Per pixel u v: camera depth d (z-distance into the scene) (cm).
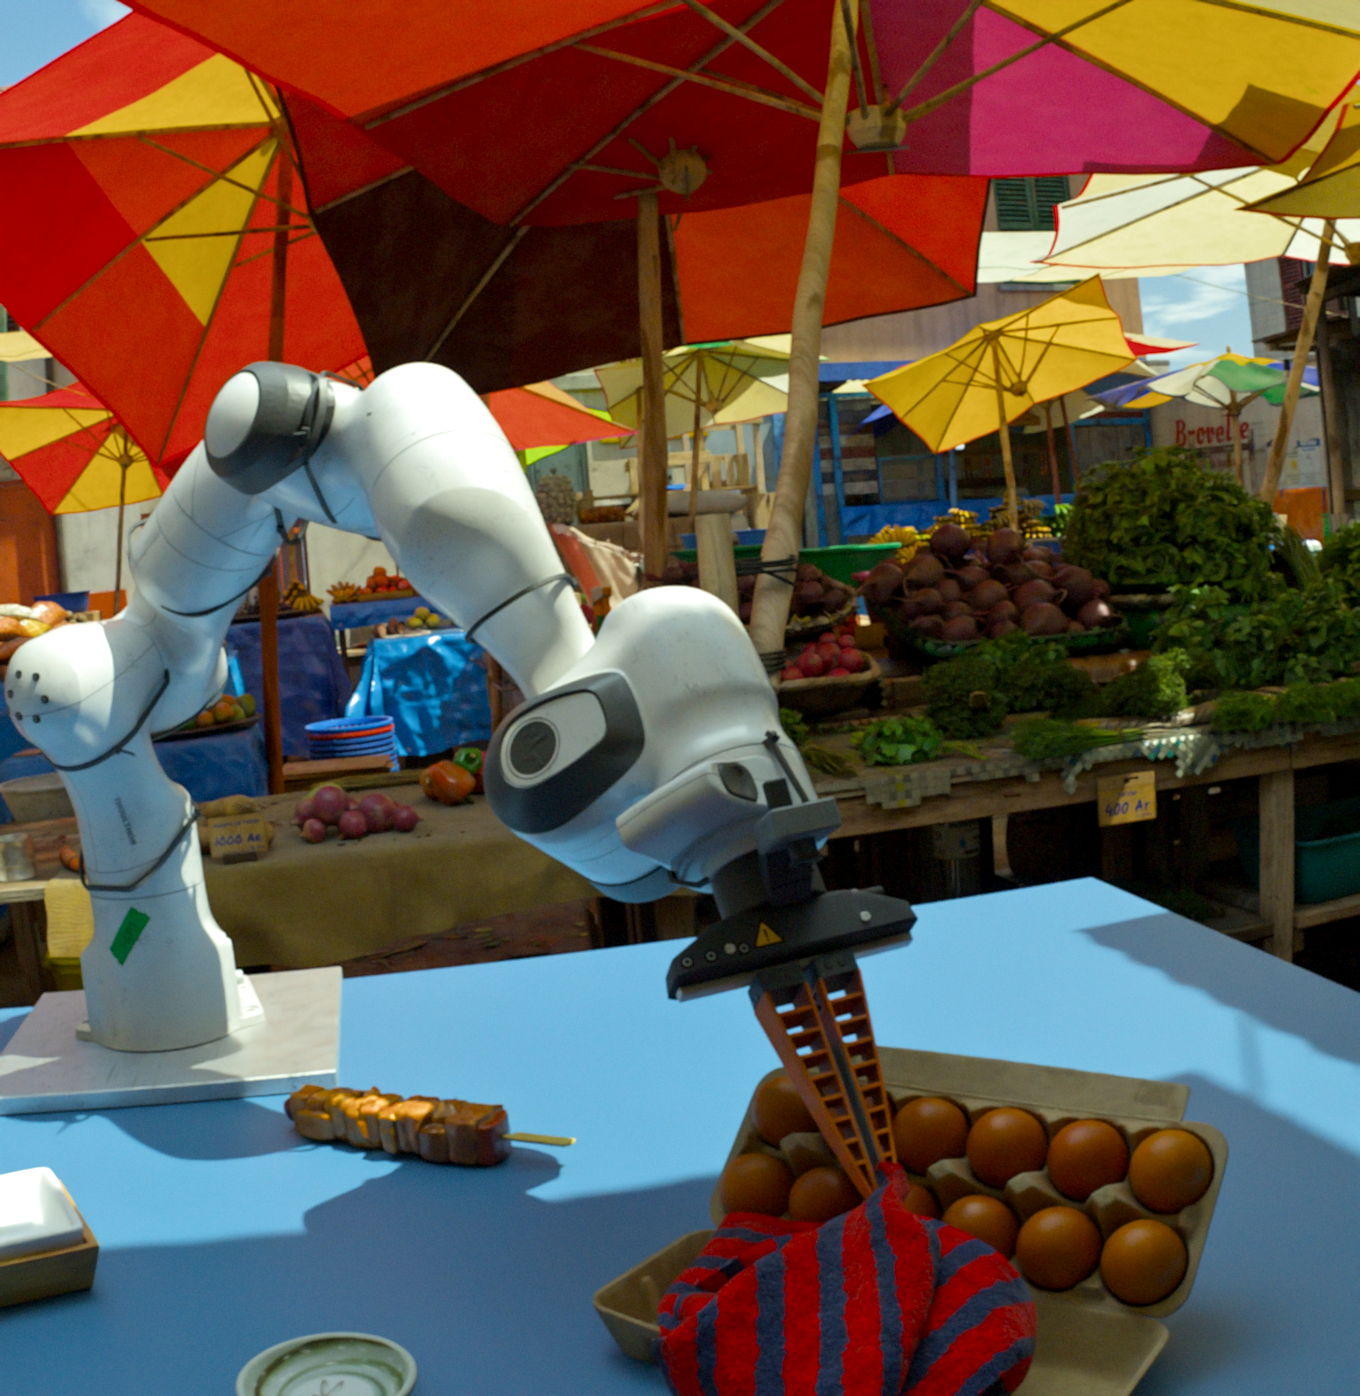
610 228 414.7
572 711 84.1
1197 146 350.8
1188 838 285.4
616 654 86.4
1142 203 485.1
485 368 441.0
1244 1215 80.8
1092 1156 70.6
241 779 389.0
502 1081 117.9
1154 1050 110.6
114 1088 113.9
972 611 305.2
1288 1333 66.6
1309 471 1149.8
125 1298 80.5
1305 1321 67.4
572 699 84.5
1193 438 1298.5
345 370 831.8
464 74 284.9
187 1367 72.4
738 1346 63.4
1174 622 287.2
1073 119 339.4
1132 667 295.9
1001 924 152.1
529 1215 92.1
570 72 299.4
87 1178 99.1
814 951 78.3
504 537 96.9
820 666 288.9
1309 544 945.7
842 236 430.2
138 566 118.0
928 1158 76.5
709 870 80.4
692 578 323.1
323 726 546.1
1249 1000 118.9
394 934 207.0
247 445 102.5
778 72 322.0
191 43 340.0
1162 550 313.8
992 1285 64.5
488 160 330.8
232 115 389.7
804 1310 64.9
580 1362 72.9
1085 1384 65.3
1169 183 465.5
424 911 208.6
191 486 115.2
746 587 308.8
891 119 269.3
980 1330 61.7
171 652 125.5
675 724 82.8
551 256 416.6
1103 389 1289.9
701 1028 127.9
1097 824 328.2
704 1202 92.4
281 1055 121.6
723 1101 110.2
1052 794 233.8
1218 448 1246.3
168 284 427.6
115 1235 89.5
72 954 193.8
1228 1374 64.0
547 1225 90.4
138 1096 114.1
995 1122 74.5
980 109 339.0
